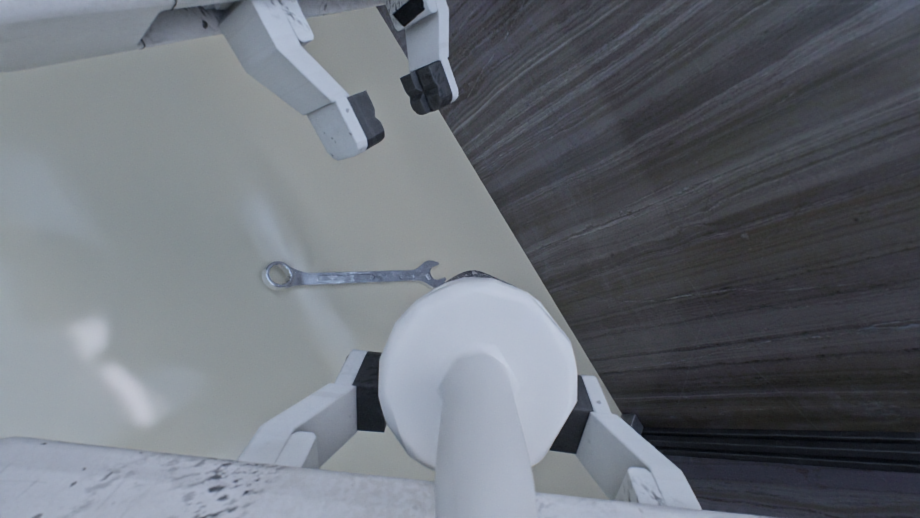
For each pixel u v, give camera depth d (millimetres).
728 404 695
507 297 87
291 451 80
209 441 380
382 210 614
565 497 71
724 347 653
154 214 412
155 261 399
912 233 455
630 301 723
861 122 440
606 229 687
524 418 85
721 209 564
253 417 410
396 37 777
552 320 89
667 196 601
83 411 331
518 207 782
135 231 397
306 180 544
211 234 442
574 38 581
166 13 97
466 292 87
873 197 461
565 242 751
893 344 512
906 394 528
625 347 776
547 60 619
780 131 486
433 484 70
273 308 459
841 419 592
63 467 64
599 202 673
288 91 115
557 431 86
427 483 70
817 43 433
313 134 577
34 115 375
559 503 69
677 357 715
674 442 759
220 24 105
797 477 610
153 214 412
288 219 508
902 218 454
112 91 425
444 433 52
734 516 71
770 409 653
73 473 63
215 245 441
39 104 380
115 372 352
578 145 650
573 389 86
